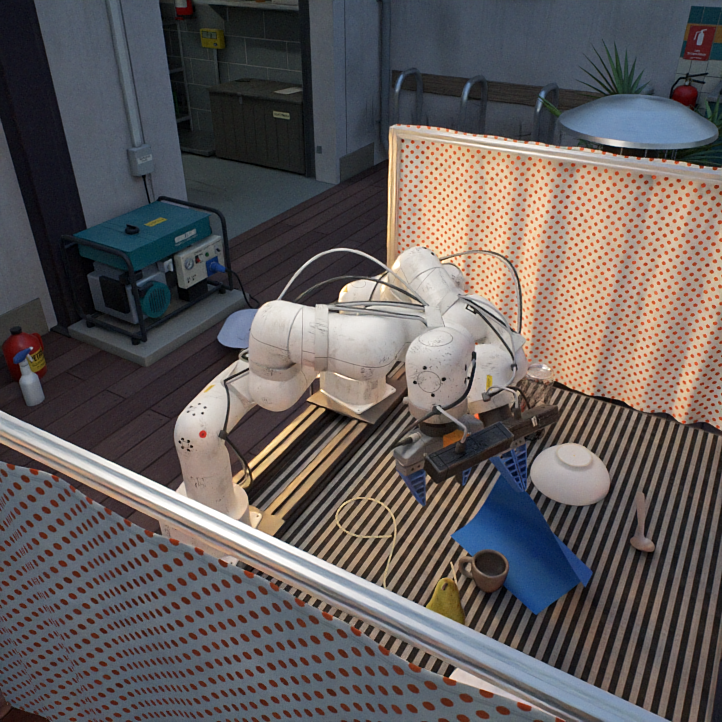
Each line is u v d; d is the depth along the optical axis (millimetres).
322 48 4943
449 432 906
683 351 1530
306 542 1289
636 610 1161
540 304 1634
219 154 5979
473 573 1174
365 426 1516
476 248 1665
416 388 870
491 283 1690
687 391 1551
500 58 5102
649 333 1537
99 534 598
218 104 5721
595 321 1584
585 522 1329
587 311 1584
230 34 6019
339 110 5176
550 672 441
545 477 1390
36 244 3310
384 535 1303
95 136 3429
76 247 3400
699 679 1056
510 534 1278
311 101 5281
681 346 1525
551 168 1467
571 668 1072
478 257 1676
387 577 1220
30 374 2935
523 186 1528
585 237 1517
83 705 884
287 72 5893
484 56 5157
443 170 1616
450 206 1644
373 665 475
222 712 650
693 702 1025
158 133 3763
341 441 1482
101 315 3539
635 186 1403
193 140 6295
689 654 1091
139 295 3207
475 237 1649
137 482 592
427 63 5414
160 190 3892
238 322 3368
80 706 888
